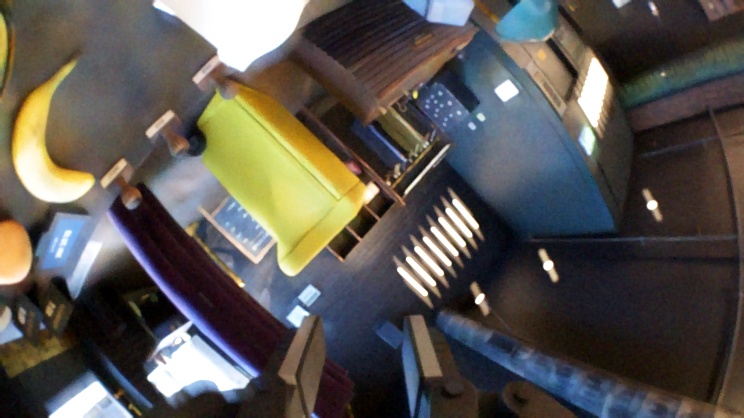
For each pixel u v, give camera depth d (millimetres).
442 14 1322
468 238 3724
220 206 2538
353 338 3329
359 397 3327
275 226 1643
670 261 1246
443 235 3662
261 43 146
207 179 2224
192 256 1342
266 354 1323
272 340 1343
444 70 2361
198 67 248
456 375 68
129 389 1192
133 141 238
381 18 1427
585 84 1951
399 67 1459
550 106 1782
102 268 1368
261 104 1531
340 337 3287
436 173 3672
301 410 66
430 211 3631
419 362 70
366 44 1394
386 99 1520
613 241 2066
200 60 240
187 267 1233
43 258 147
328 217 1556
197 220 2686
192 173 1894
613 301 1678
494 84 2069
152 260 1107
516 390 51
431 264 3569
